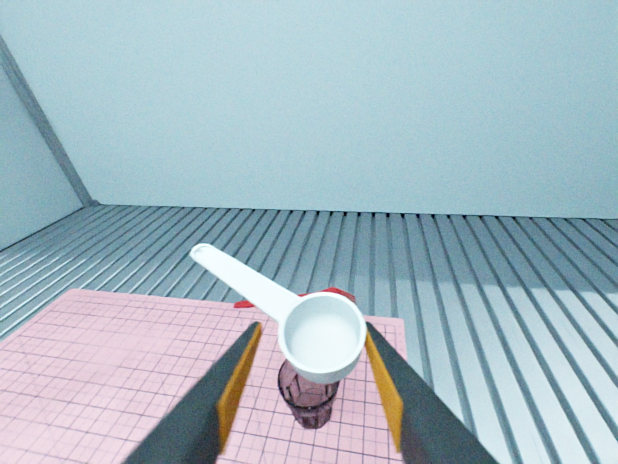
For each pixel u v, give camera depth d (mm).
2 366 389
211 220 723
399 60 526
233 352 118
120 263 585
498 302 439
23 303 500
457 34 491
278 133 640
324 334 170
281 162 678
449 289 468
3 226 658
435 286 493
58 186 770
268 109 615
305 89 580
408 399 89
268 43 546
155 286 522
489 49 495
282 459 280
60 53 623
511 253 539
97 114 689
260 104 612
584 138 545
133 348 402
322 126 615
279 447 289
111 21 571
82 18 577
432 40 501
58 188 770
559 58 486
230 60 574
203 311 454
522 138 563
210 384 95
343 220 708
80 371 376
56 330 438
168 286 515
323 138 629
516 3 457
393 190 669
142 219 753
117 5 554
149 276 553
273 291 163
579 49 475
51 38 609
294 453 284
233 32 546
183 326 430
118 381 360
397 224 654
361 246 587
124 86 640
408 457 82
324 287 490
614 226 596
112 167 769
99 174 789
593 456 275
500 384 333
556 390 331
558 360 354
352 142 623
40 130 719
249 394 337
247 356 121
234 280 167
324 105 591
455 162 610
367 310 440
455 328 403
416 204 679
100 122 700
